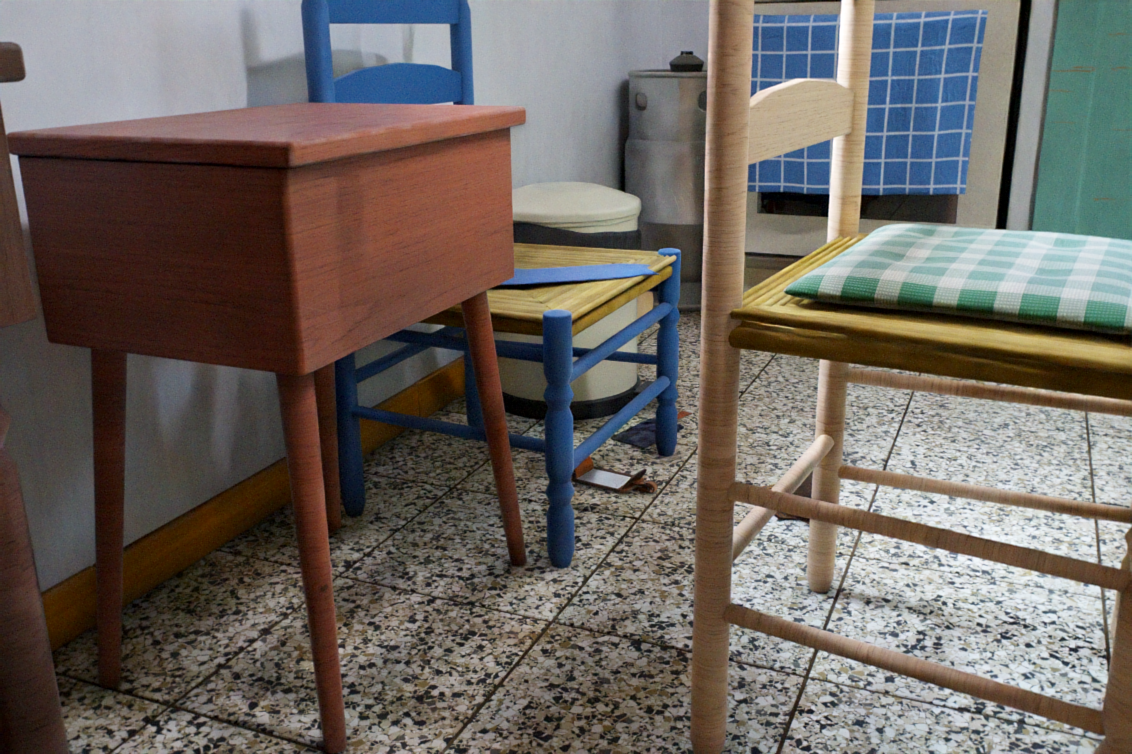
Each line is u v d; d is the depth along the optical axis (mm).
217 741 1080
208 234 936
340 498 1642
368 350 1791
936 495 1628
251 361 958
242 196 910
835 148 1188
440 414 1998
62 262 1015
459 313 1408
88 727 1104
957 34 2031
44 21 1145
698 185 2603
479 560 1444
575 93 2469
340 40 1627
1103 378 770
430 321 1423
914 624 1277
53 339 1050
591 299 1411
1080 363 758
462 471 1738
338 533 1527
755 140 909
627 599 1340
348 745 1072
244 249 925
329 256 958
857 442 1840
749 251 2377
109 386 1075
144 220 960
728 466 940
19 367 1164
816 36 2125
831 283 898
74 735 1092
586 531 1524
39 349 1185
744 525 1049
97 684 1180
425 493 1657
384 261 1041
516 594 1355
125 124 1056
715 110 850
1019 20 2184
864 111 1169
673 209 2625
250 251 923
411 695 1151
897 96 2101
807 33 2130
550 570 1415
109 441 1090
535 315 1336
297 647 1244
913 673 894
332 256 962
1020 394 1181
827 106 1079
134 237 971
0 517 663
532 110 2272
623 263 1649
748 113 854
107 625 1146
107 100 1233
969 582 1372
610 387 1977
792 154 2216
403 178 1056
